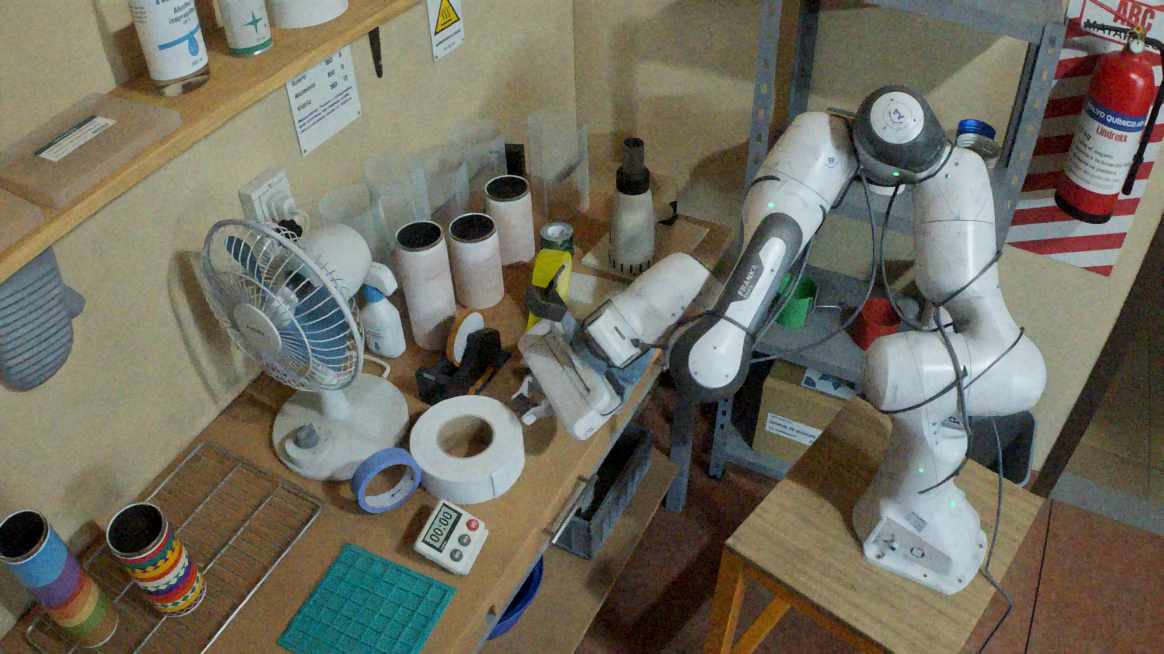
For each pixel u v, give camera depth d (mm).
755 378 2322
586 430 1103
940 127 1013
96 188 763
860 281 1990
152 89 923
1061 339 1809
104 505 1119
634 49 1915
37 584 855
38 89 846
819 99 1769
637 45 1905
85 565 1053
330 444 1193
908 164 1021
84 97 907
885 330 1754
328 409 1209
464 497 1142
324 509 1152
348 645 993
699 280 1115
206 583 1038
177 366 1185
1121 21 1328
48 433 999
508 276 1516
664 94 1954
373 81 1387
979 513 1286
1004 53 1497
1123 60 1273
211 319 1222
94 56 900
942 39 1547
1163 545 1947
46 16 821
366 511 1148
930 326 1844
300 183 1309
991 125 1603
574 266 1530
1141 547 1952
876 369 1039
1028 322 1831
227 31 949
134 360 1106
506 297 1473
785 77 1776
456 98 1622
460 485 1124
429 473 1129
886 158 1024
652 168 2105
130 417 1126
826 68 1716
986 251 1017
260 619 1023
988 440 2035
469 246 1360
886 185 1158
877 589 1200
